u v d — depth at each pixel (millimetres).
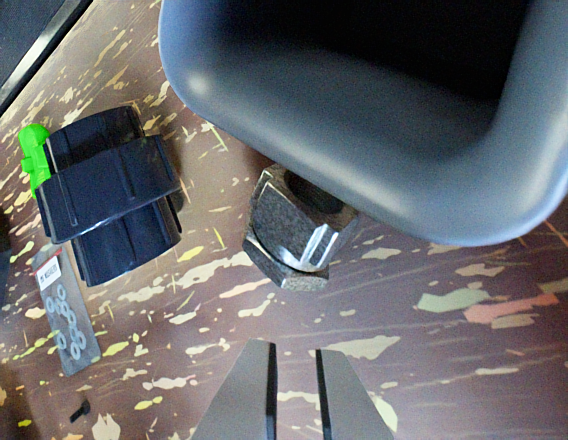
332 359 144
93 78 458
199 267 362
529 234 219
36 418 542
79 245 319
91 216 299
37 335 541
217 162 347
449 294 242
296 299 303
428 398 251
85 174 308
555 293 214
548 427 219
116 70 432
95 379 461
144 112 405
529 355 221
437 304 246
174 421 385
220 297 348
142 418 413
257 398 127
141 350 413
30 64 569
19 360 572
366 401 127
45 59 569
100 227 310
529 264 219
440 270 244
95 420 462
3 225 602
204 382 361
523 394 224
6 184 596
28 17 570
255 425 118
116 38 431
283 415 313
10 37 605
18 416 572
